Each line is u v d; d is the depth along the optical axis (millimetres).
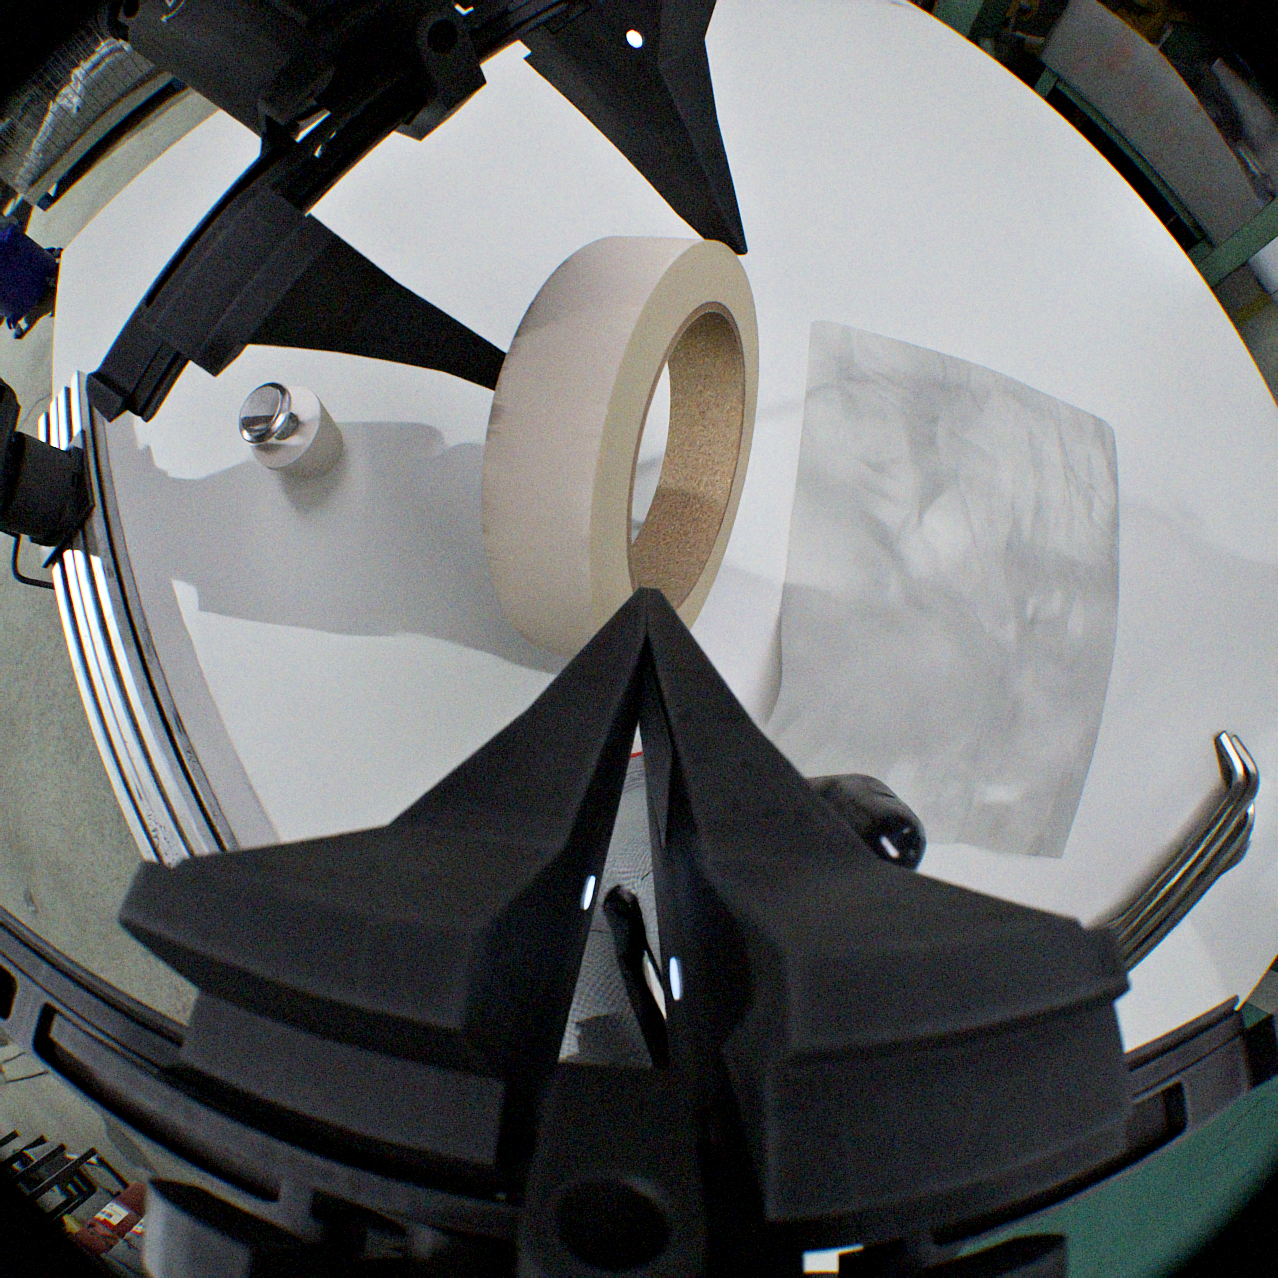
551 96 315
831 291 300
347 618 291
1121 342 299
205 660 290
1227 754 266
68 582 270
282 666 289
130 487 299
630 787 236
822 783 142
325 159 76
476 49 75
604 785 71
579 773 61
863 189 306
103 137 1239
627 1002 94
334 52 54
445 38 61
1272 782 275
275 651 290
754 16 325
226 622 291
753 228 304
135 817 255
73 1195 859
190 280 63
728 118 312
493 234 305
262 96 50
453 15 55
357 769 285
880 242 303
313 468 280
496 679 288
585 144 310
